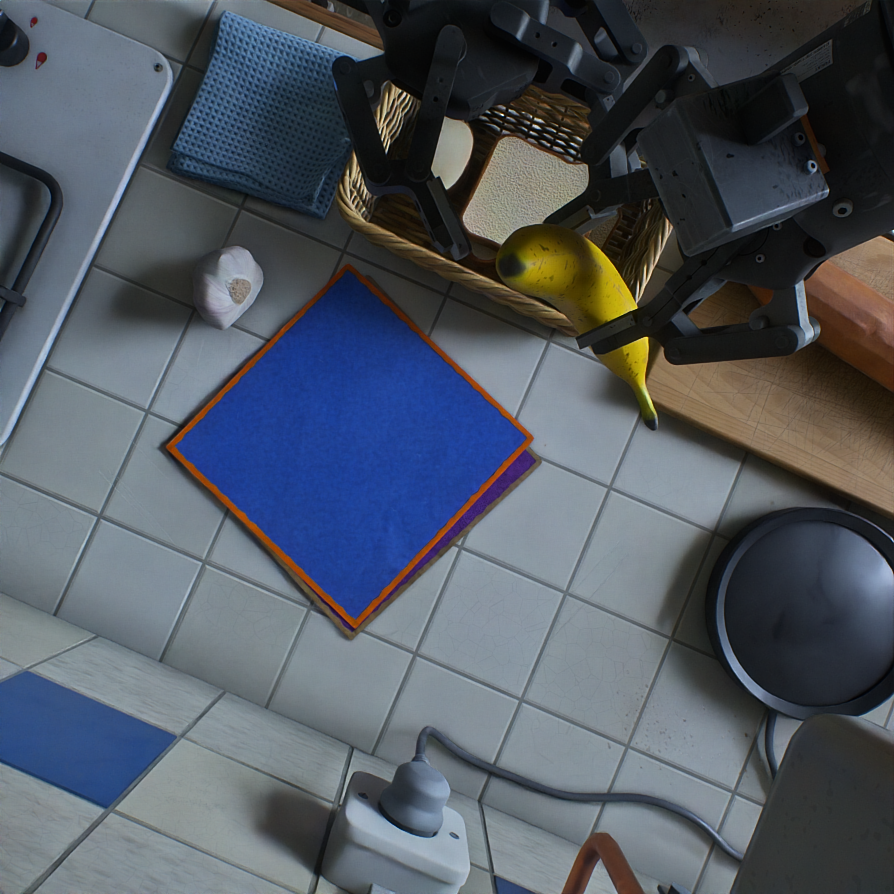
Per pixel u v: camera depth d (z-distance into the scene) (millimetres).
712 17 683
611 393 664
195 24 678
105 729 489
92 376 659
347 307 662
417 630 650
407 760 644
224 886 383
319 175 642
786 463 642
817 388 646
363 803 456
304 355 658
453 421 656
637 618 653
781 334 303
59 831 371
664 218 593
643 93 312
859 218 261
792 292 302
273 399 656
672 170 226
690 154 218
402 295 666
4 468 654
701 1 683
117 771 446
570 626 652
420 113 345
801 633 638
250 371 657
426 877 426
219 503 654
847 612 640
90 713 502
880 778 177
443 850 441
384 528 651
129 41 667
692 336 332
